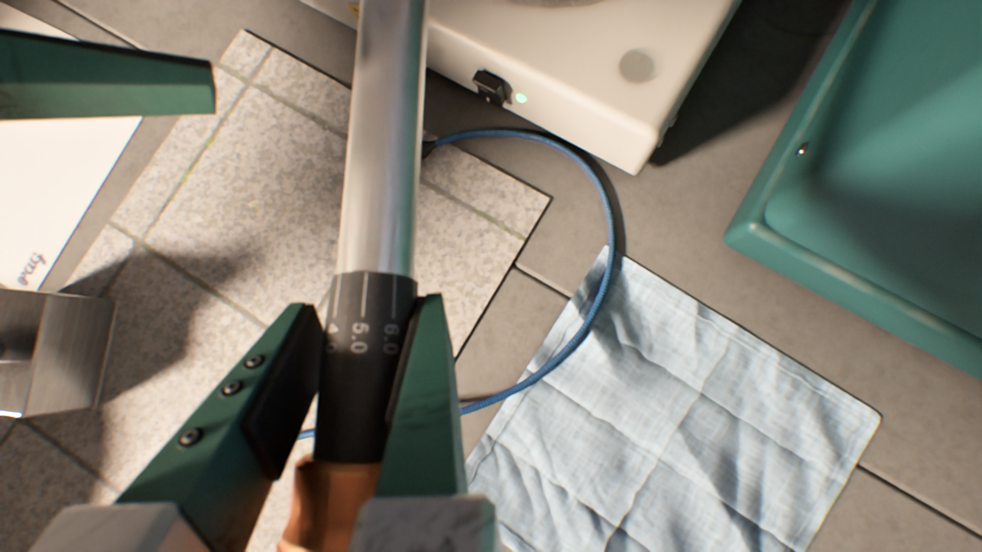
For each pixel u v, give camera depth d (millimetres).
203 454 76
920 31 155
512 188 282
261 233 292
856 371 253
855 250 192
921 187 142
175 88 97
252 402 86
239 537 80
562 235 277
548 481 256
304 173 295
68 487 278
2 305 252
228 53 312
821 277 229
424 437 74
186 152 304
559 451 258
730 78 283
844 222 179
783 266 241
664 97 222
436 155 289
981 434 244
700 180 275
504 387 267
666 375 259
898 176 143
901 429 247
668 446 254
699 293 266
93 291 295
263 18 316
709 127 280
